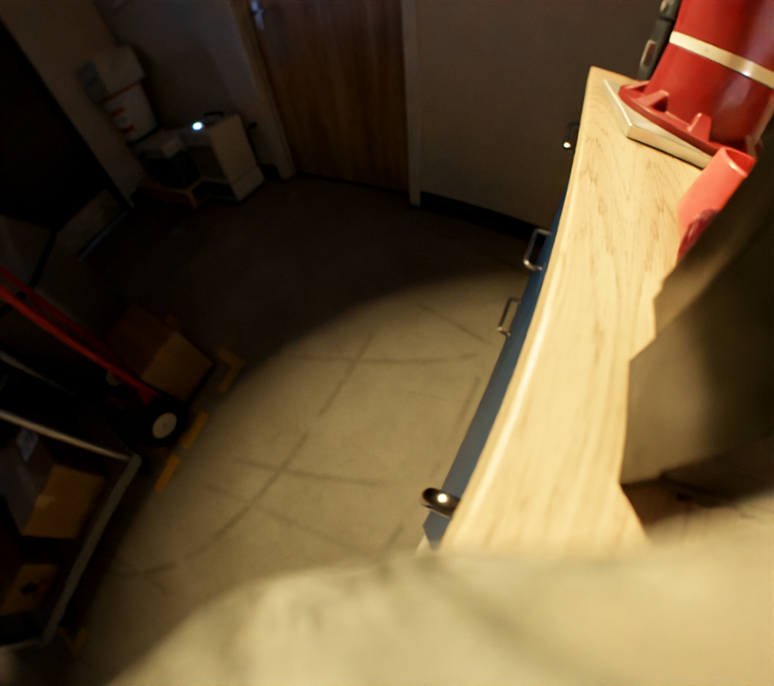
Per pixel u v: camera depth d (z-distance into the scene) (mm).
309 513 897
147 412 873
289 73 1188
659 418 77
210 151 1380
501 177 1187
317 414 1052
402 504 898
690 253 76
